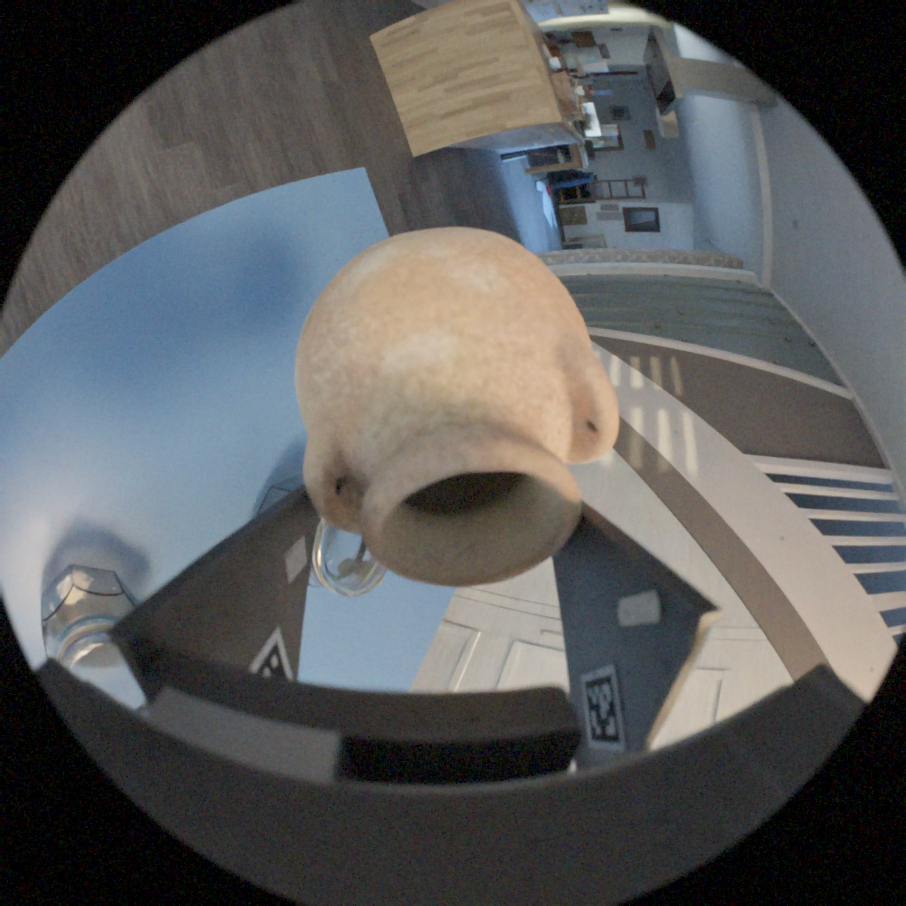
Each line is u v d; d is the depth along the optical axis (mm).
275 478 322
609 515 1087
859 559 1115
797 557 716
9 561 75
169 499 219
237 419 278
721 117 1674
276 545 71
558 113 1159
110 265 140
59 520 126
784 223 1449
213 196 726
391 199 1511
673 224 4686
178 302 206
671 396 1416
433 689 820
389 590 507
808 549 711
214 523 260
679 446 1201
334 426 88
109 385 164
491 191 2617
